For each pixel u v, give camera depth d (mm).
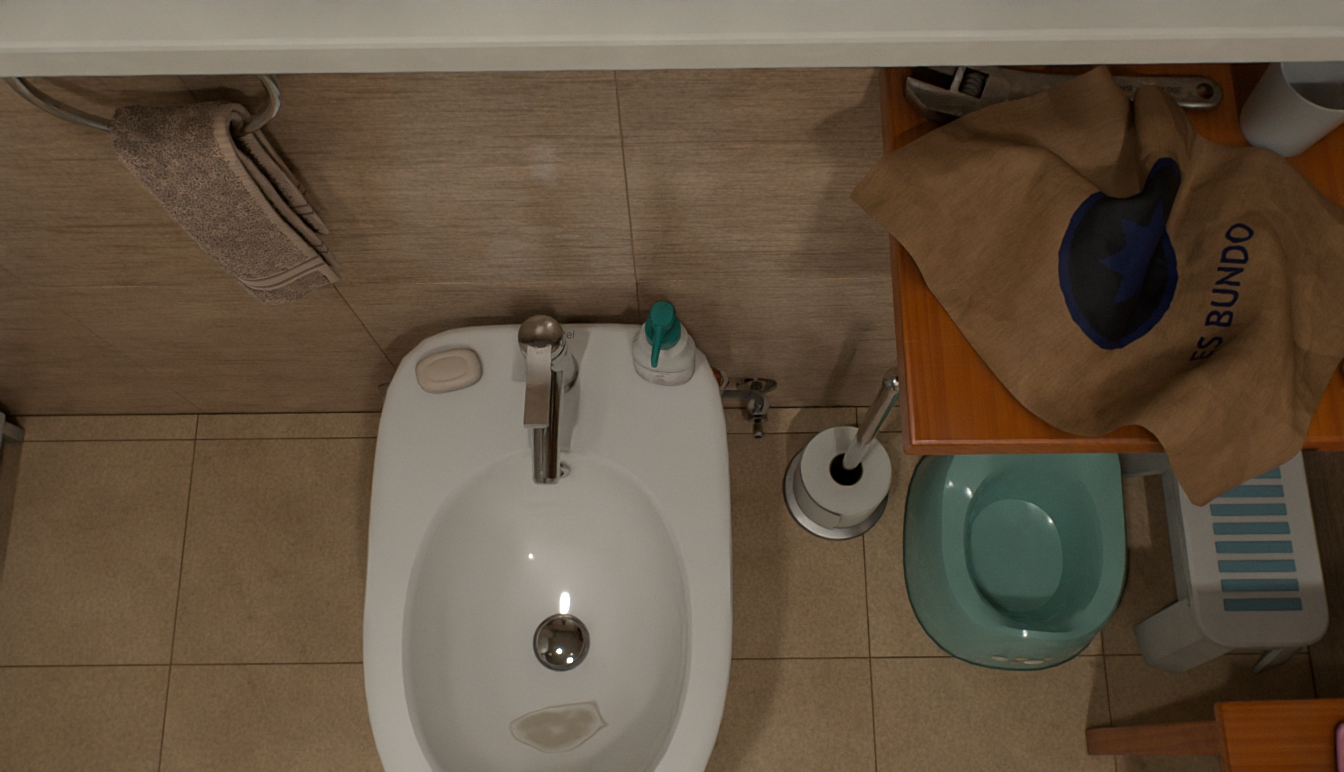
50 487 1604
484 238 1093
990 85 782
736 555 1572
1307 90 782
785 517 1586
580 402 1221
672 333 1116
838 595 1556
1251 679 1522
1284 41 459
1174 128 732
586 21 457
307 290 1002
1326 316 744
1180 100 785
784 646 1537
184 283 1189
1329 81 765
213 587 1564
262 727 1512
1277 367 696
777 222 1067
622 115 887
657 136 917
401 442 1210
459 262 1145
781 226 1075
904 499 1592
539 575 1303
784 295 1235
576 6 459
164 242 1095
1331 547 1476
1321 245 751
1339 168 779
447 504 1196
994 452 746
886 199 746
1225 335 713
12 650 1542
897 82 800
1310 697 1515
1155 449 743
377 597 1165
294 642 1542
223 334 1332
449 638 1248
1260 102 754
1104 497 1455
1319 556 1420
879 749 1500
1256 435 706
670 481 1196
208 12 459
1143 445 733
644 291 1221
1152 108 734
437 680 1216
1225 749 1081
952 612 1442
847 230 1084
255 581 1566
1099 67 748
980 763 1494
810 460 1489
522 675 1276
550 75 834
